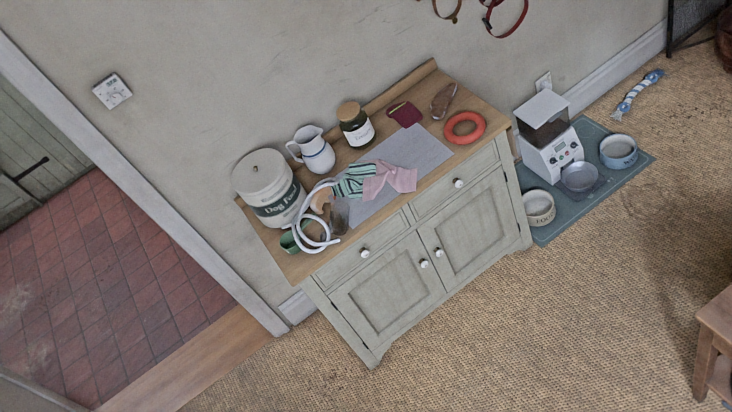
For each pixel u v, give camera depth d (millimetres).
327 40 2100
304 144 2105
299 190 2127
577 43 2783
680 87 2936
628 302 2390
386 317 2426
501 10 2433
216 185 2203
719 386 1929
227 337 2943
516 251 2695
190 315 3113
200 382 2839
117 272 3496
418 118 2232
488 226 2434
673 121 2831
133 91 1854
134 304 3298
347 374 2612
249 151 2193
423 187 2055
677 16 3034
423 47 2335
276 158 2062
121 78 1813
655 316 2323
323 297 2147
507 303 2560
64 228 3916
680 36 2978
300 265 2014
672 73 3004
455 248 2402
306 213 2148
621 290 2429
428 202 2148
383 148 2213
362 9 2102
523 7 2485
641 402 2160
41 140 3896
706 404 2090
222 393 2767
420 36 2297
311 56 2103
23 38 1624
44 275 3699
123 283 3423
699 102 2847
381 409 2466
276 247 2099
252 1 1886
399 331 2528
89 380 3080
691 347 2215
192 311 3125
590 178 2777
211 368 2865
